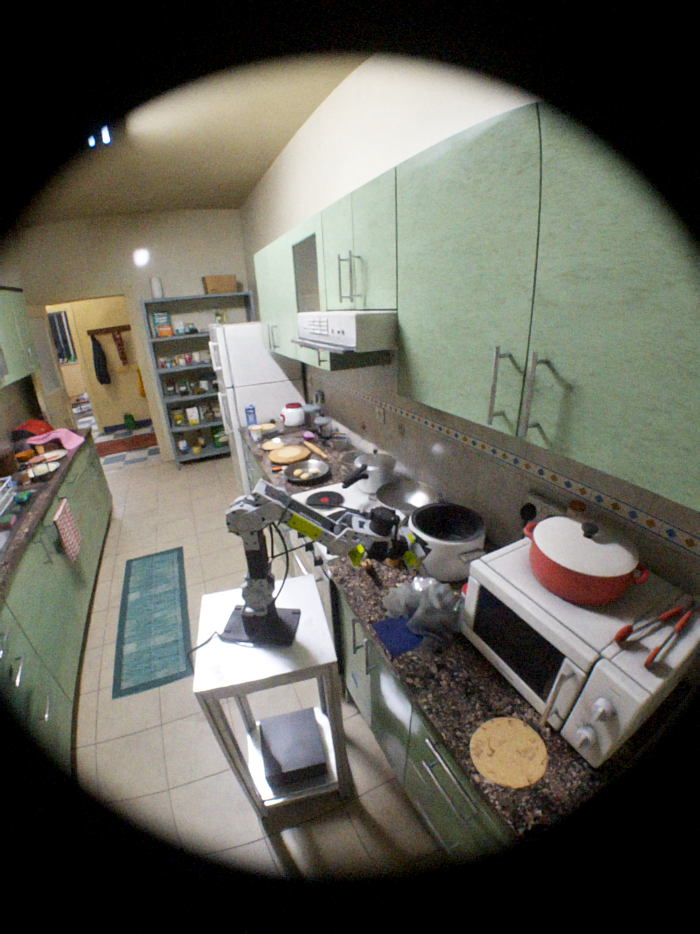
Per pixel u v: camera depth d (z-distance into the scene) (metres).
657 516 0.809
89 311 5.203
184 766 1.405
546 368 0.677
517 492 1.221
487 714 0.785
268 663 0.916
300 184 2.276
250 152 2.401
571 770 0.641
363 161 1.582
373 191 1.038
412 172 0.866
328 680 0.943
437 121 1.121
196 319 4.183
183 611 2.261
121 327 5.477
